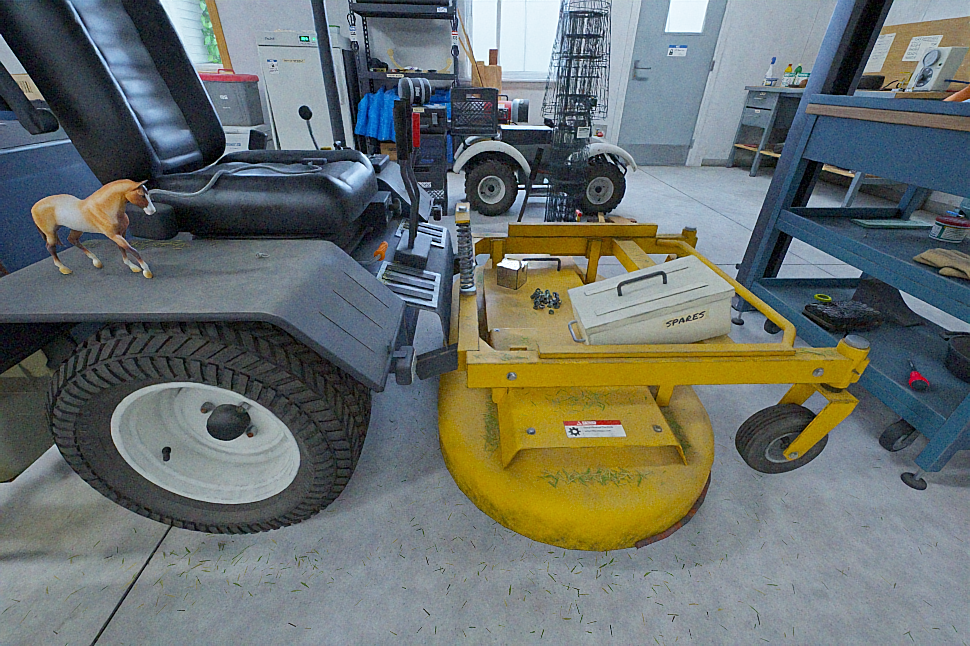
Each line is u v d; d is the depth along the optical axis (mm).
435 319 1782
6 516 974
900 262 1115
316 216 911
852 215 1580
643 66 4437
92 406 710
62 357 964
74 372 676
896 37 3643
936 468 1049
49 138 1022
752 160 4983
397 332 823
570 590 855
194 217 903
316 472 803
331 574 873
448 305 1140
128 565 883
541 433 886
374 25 4145
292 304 643
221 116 3974
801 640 789
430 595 842
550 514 821
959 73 3184
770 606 838
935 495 1071
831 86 1516
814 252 2562
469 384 910
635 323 942
